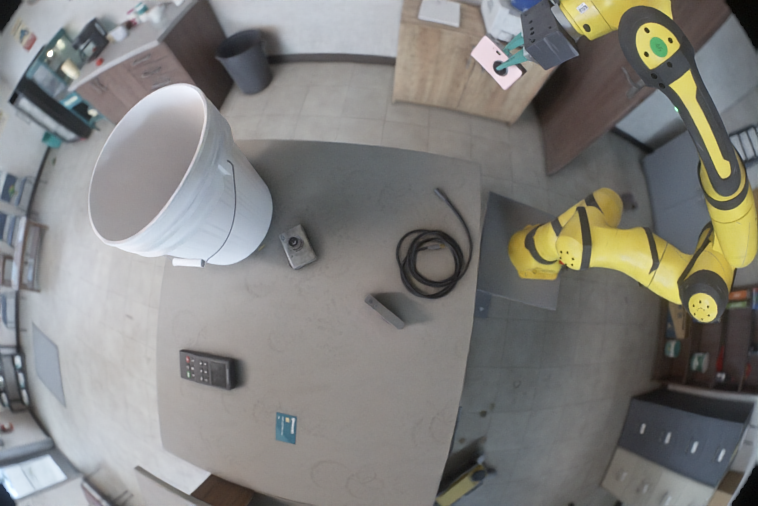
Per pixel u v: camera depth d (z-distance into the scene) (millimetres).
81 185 1688
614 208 452
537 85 1231
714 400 595
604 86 933
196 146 529
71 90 902
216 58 1397
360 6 1269
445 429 575
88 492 732
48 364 1341
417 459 561
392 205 663
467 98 1531
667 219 1412
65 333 1433
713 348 829
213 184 371
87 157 1745
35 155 1523
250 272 635
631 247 379
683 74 91
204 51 1307
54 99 1000
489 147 1699
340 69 1809
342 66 1815
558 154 1506
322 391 591
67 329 1442
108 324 1475
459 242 649
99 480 1134
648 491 663
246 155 687
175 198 298
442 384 595
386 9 1279
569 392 1426
